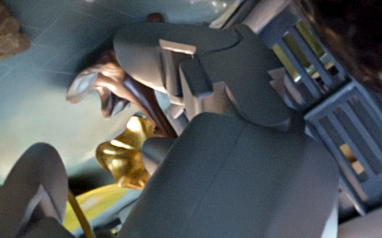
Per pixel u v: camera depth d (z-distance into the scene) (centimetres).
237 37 14.0
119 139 36.7
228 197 8.1
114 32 21.6
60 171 15.4
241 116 10.7
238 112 11.0
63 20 18.4
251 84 11.5
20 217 12.5
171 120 34.0
